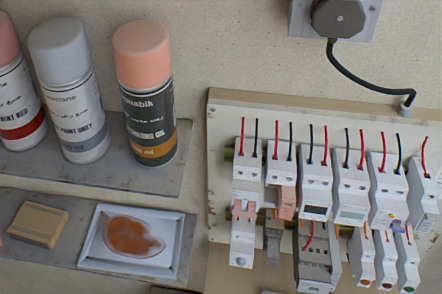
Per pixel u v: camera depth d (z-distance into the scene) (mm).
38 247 688
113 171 511
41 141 553
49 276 1022
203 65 516
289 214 491
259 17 459
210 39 490
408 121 479
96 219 717
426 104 493
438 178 521
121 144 545
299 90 514
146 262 655
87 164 520
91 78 465
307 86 508
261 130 524
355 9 366
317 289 555
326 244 576
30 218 709
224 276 699
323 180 478
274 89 520
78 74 442
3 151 541
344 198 475
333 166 514
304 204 482
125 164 519
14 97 490
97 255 667
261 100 513
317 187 486
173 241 682
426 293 760
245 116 514
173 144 508
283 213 492
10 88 481
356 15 369
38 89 599
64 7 499
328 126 499
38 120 537
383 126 484
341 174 481
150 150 488
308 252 568
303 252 568
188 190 690
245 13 459
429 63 457
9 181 774
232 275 700
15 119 506
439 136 478
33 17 517
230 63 507
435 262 693
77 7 495
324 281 548
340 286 681
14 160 529
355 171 483
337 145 517
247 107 504
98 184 497
